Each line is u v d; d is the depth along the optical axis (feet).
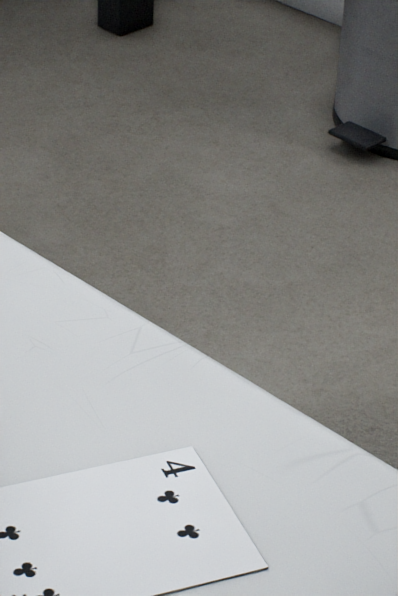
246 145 7.711
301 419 1.777
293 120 7.967
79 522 1.608
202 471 1.685
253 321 6.385
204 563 1.563
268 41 8.803
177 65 8.479
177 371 1.846
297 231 7.017
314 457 1.719
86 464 1.693
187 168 7.482
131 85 8.242
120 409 1.779
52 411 1.770
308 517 1.634
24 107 7.969
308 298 6.549
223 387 1.823
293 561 1.576
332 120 7.985
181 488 1.660
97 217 7.052
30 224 6.975
